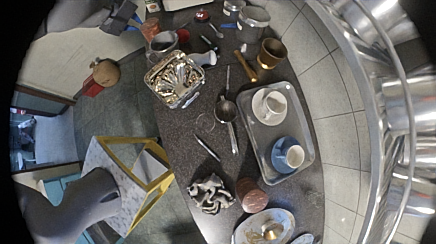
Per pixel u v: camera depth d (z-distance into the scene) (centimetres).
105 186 32.3
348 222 30.6
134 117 113.7
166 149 39.6
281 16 34.2
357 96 22.6
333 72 27.8
